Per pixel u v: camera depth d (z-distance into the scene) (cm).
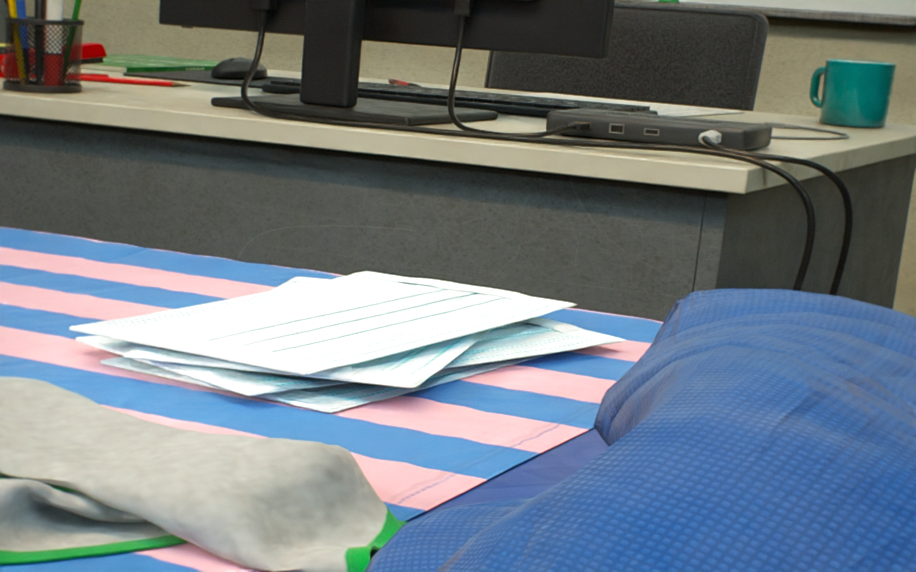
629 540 24.4
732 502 24.8
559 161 159.9
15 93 187.8
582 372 64.1
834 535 24.6
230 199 180.1
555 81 262.7
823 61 326.9
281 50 378.1
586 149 161.5
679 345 35.4
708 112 218.3
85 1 398.5
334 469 43.4
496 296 70.3
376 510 43.8
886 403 29.1
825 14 317.6
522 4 176.6
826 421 26.5
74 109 183.0
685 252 159.3
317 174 175.0
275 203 177.8
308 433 53.4
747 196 161.3
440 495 47.8
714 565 24.1
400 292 69.6
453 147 164.4
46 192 190.5
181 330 60.8
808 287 185.4
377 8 184.9
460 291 71.0
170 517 41.5
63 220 190.2
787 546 24.4
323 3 180.0
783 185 170.4
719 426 26.1
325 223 175.6
